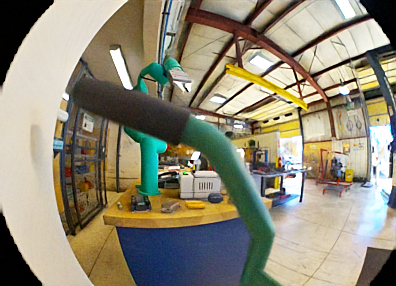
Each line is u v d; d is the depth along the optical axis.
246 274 0.087
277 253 0.965
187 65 4.450
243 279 0.087
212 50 3.628
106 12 0.101
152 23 0.620
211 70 4.857
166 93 6.821
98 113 0.073
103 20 0.113
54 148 0.606
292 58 3.064
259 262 0.083
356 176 2.932
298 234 1.223
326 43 1.750
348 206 1.395
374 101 1.706
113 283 0.416
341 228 0.900
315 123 5.285
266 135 4.733
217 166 0.091
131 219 0.310
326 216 1.428
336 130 4.260
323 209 1.733
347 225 0.875
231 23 2.203
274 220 1.807
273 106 6.835
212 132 0.087
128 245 0.307
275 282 0.056
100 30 0.550
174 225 0.357
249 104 7.904
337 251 0.550
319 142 5.228
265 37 2.587
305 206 2.132
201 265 0.395
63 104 0.722
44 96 0.063
